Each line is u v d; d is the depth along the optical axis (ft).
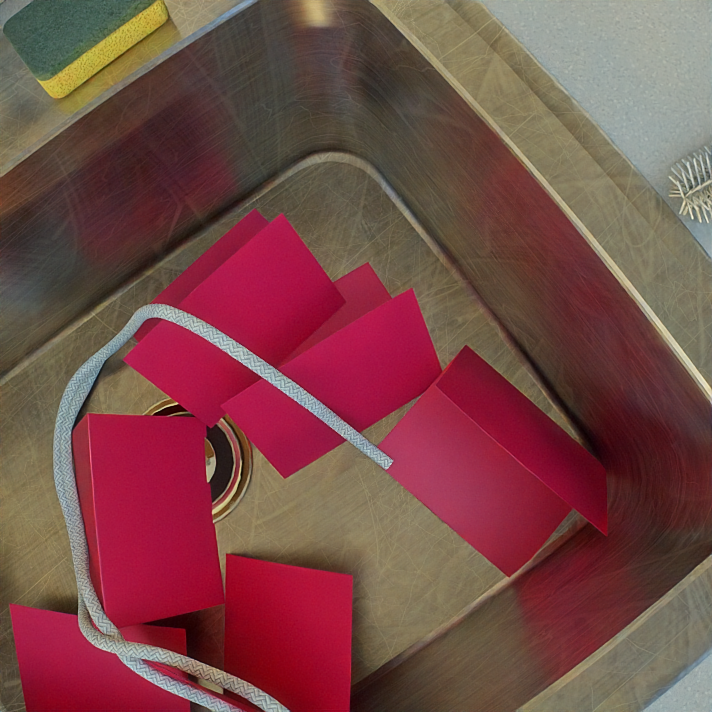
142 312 1.496
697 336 1.068
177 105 1.381
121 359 1.786
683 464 1.231
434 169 1.504
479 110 1.179
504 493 1.639
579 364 1.450
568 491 1.375
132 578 1.439
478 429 1.663
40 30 1.169
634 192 1.120
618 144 1.152
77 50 1.157
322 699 1.335
